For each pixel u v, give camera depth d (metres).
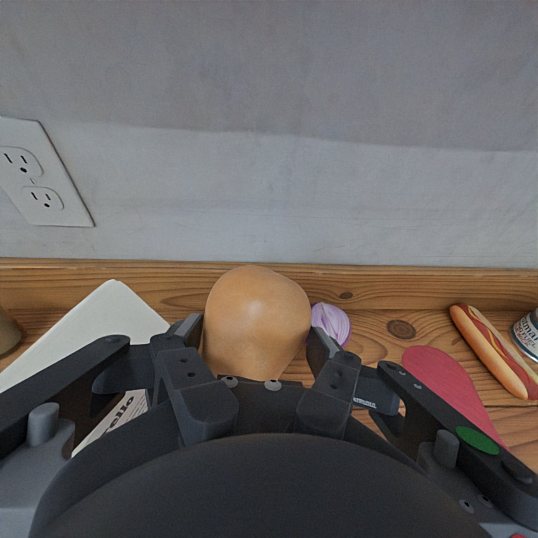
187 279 0.349
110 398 0.093
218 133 0.242
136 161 0.256
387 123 0.245
